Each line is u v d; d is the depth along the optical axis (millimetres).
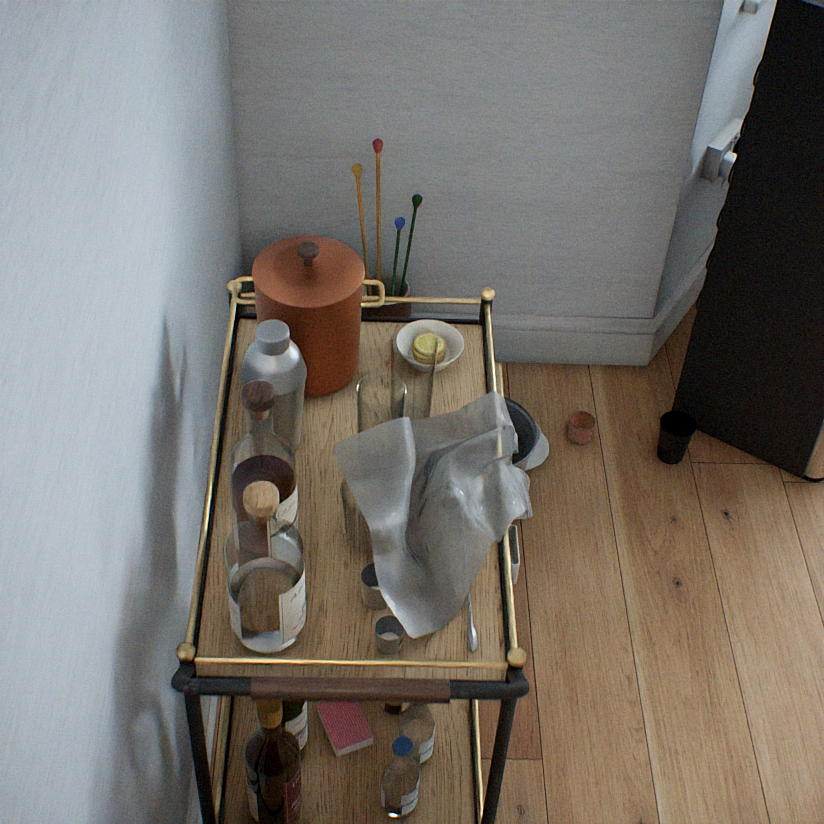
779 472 2886
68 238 1195
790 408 2774
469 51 2538
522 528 2738
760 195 2511
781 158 2438
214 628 1610
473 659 1595
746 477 2871
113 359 1424
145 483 1655
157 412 1739
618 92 2606
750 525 2773
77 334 1242
